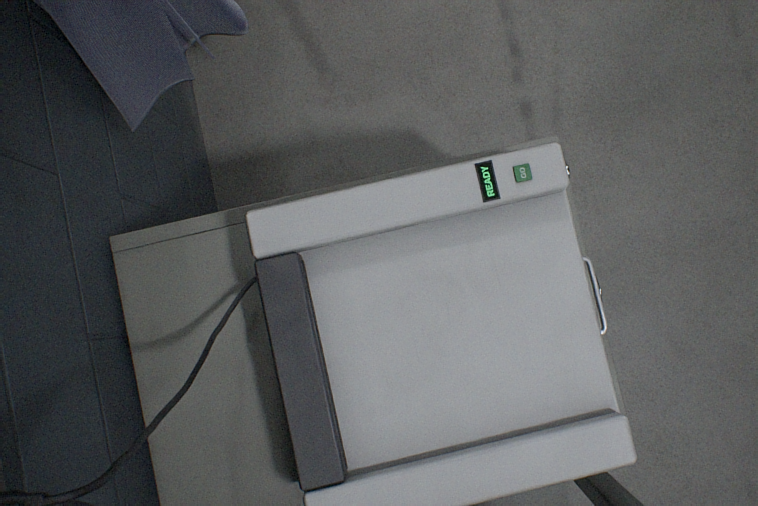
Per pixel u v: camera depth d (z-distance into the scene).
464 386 0.897
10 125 0.889
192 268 1.071
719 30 1.870
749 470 1.771
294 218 0.881
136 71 1.154
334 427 0.863
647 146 1.838
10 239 0.832
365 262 0.908
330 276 0.905
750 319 1.805
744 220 1.827
